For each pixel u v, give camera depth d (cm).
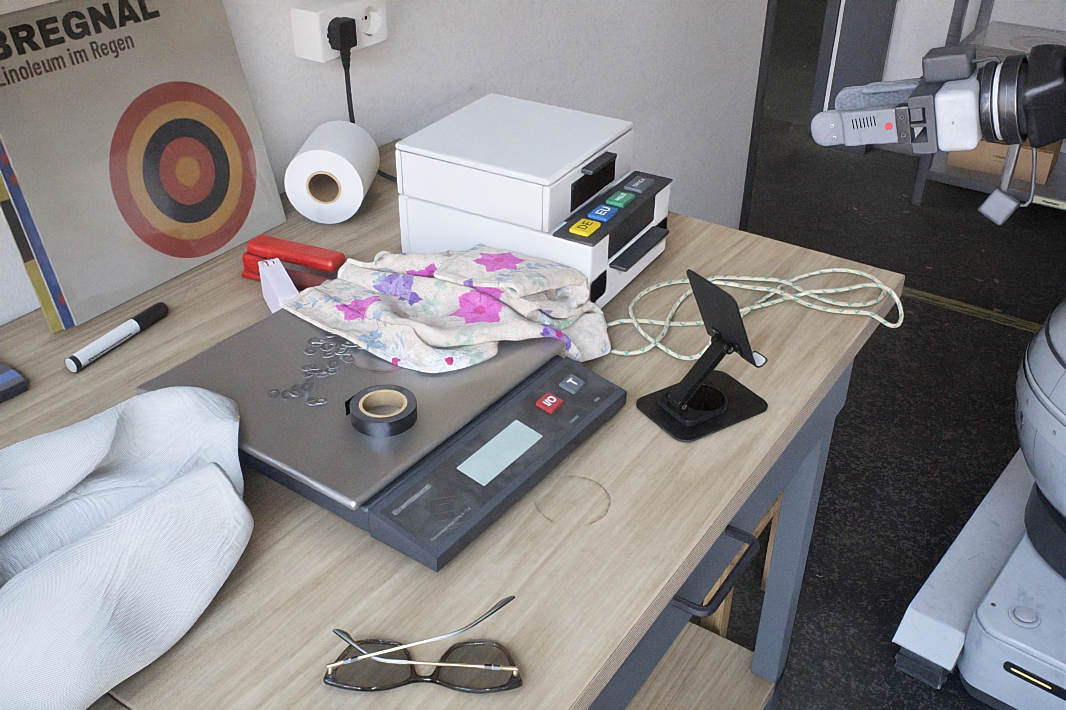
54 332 112.0
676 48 233.2
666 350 109.5
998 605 173.0
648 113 231.5
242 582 81.6
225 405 91.5
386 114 157.7
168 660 75.1
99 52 111.8
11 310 115.2
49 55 107.4
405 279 107.2
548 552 84.6
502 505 86.9
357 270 110.5
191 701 72.1
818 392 105.1
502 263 108.0
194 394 91.0
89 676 68.6
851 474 234.8
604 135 118.4
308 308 107.1
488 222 114.6
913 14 369.3
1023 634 167.7
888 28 366.7
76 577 72.7
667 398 99.5
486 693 72.8
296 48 137.9
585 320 110.1
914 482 232.6
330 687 73.2
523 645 76.5
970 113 82.6
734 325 95.2
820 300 119.0
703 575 98.5
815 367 107.6
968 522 200.0
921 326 288.7
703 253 128.7
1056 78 80.0
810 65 482.6
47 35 107.0
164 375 97.6
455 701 72.3
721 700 155.5
